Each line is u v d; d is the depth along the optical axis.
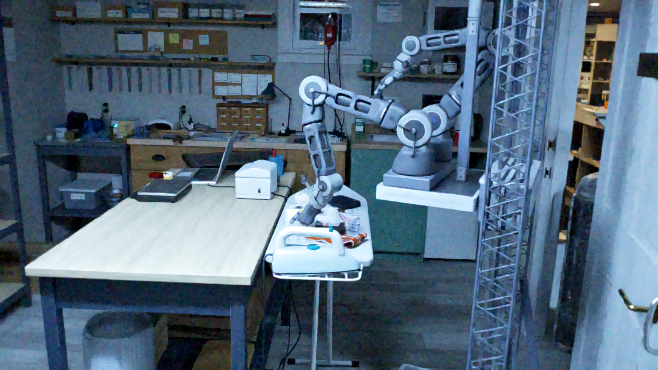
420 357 2.930
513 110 2.058
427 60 4.276
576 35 2.788
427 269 4.117
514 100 2.049
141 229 2.064
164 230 2.061
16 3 3.849
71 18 4.238
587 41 8.714
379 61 4.436
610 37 5.968
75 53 4.497
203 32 4.417
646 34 1.653
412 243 4.186
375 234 4.179
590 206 2.785
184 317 2.596
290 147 3.995
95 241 1.926
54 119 4.427
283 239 1.747
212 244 1.931
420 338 3.125
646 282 1.465
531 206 1.760
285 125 4.581
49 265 1.706
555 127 2.899
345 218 2.258
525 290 2.188
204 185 2.737
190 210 2.319
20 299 3.447
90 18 4.234
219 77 4.495
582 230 2.830
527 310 2.201
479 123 4.283
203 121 4.595
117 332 1.896
